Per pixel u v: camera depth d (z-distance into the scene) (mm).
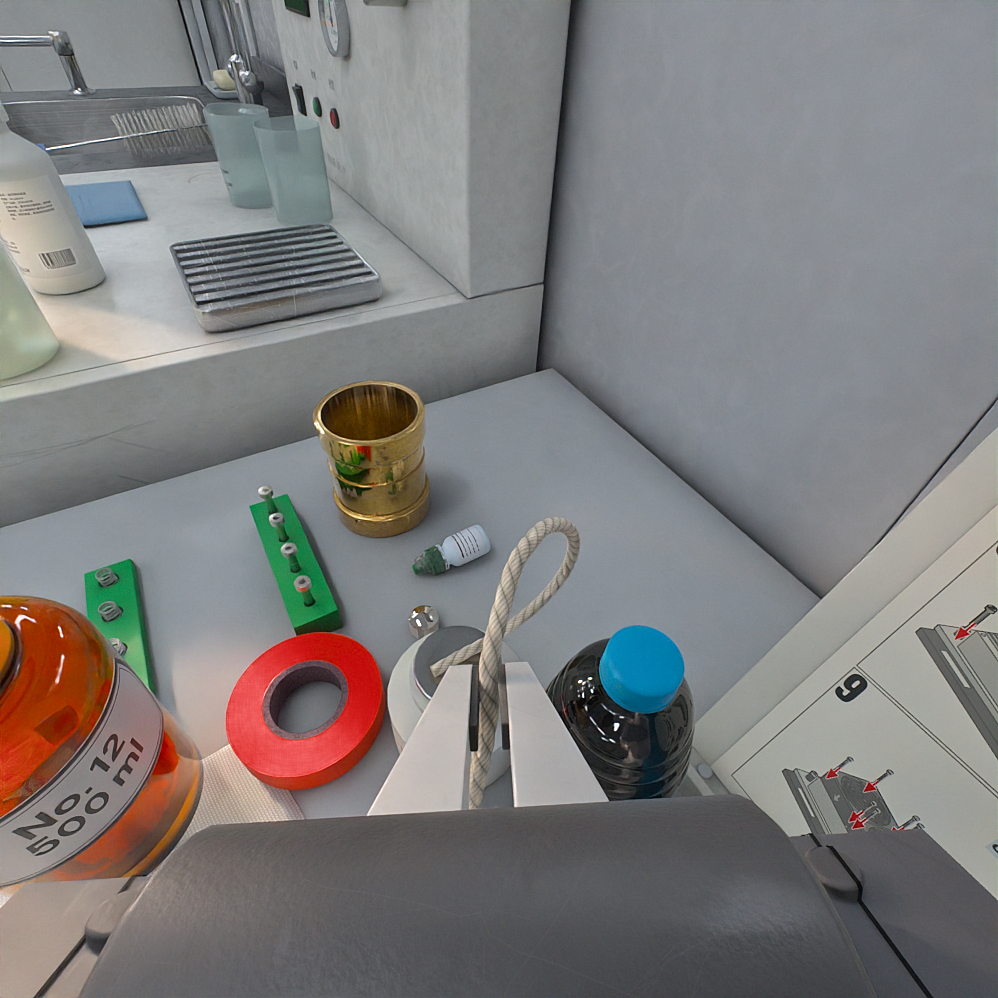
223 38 1901
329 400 379
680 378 451
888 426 321
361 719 293
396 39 469
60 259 469
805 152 310
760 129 327
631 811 54
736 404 410
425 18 420
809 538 394
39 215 445
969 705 216
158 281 516
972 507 220
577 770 107
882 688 237
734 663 350
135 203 629
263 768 273
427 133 478
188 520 412
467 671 157
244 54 923
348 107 615
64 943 58
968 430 287
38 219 446
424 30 426
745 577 400
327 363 486
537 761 111
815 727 255
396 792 103
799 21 290
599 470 476
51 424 402
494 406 536
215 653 337
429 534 414
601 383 545
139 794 225
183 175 745
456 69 407
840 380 336
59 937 59
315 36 629
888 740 235
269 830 53
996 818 209
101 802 207
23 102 1009
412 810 97
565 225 512
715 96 344
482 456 482
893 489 330
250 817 275
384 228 641
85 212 607
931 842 67
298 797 283
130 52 1862
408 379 542
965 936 55
